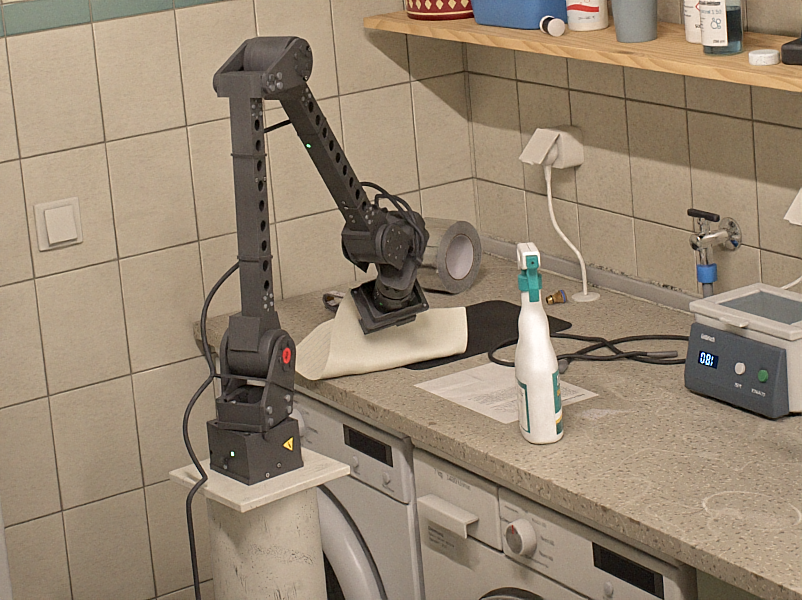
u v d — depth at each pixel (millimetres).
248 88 2653
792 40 2934
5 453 3340
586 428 2800
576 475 2632
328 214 3624
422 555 2988
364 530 3129
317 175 3604
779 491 2520
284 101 2782
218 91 2676
